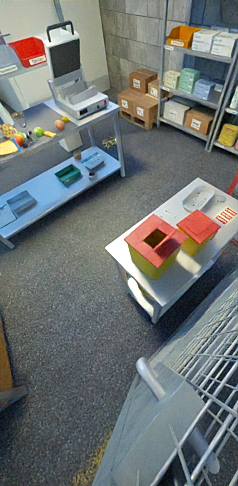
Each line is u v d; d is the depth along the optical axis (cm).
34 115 187.8
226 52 200.9
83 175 239.3
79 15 317.9
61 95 180.6
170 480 20.5
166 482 20.8
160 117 308.8
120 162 239.8
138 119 333.6
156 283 91.1
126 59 353.7
